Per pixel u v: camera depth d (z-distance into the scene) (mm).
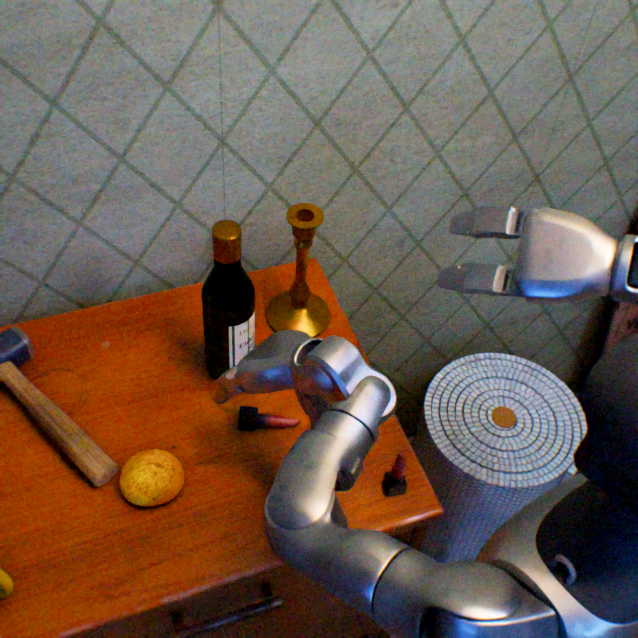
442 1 1074
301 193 1236
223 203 1197
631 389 559
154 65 997
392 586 673
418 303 1549
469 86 1197
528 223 785
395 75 1135
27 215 1094
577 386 2040
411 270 1467
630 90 1323
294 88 1092
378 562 691
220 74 1038
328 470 777
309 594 1119
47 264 1167
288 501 760
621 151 1427
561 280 763
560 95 1276
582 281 757
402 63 1124
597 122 1351
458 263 1500
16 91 962
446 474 1481
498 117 1263
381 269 1435
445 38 1119
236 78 1050
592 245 759
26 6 895
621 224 1590
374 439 832
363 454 818
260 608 1014
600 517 662
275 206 1237
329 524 745
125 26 949
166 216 1177
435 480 1523
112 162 1078
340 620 1239
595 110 1328
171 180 1133
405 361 1682
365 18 1052
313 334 1204
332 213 1290
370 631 1326
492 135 1288
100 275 1217
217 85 1048
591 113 1330
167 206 1164
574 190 1461
